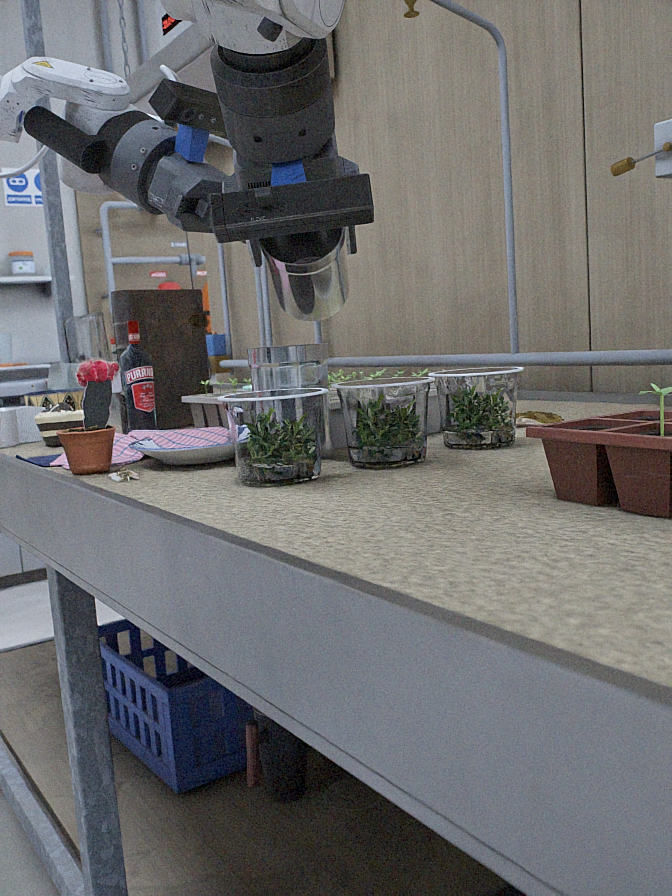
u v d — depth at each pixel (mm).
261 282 2063
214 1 530
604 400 1204
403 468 766
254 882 1108
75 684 951
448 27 1425
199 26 606
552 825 289
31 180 3849
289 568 421
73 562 749
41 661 1954
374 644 366
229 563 478
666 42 1102
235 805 1294
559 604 376
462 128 1429
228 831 1227
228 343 2194
